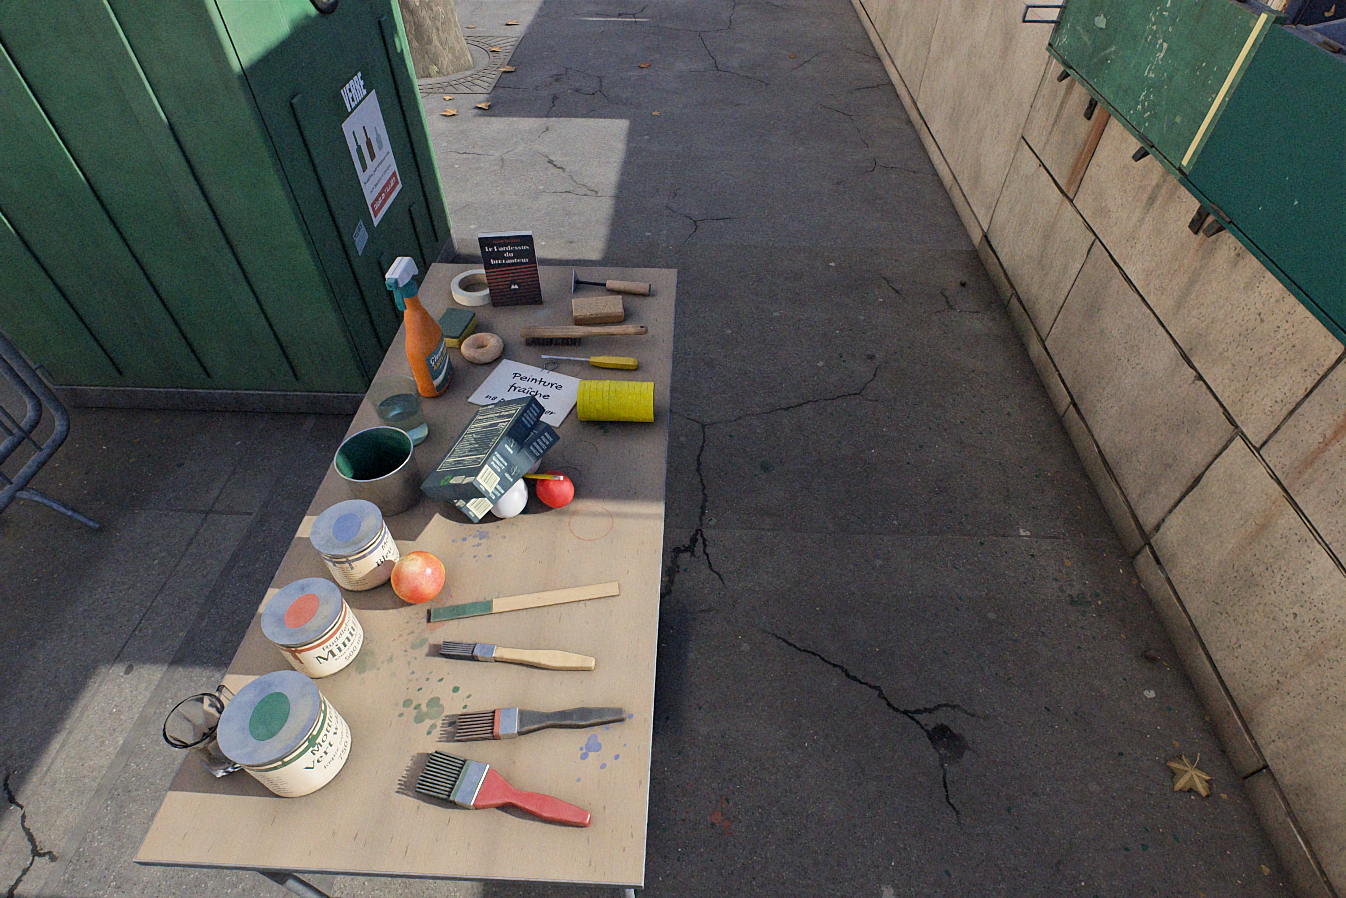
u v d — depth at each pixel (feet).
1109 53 6.665
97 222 6.242
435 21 14.882
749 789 5.206
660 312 5.111
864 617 6.203
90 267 6.639
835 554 6.668
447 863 2.656
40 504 7.054
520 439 3.619
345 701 3.091
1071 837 4.986
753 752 5.392
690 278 9.922
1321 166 4.364
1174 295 6.196
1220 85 5.232
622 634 3.322
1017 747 5.423
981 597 6.347
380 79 7.714
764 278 9.929
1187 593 5.929
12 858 4.865
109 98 5.483
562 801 2.756
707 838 4.977
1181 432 6.061
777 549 6.706
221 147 5.739
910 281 9.891
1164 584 6.163
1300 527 4.857
